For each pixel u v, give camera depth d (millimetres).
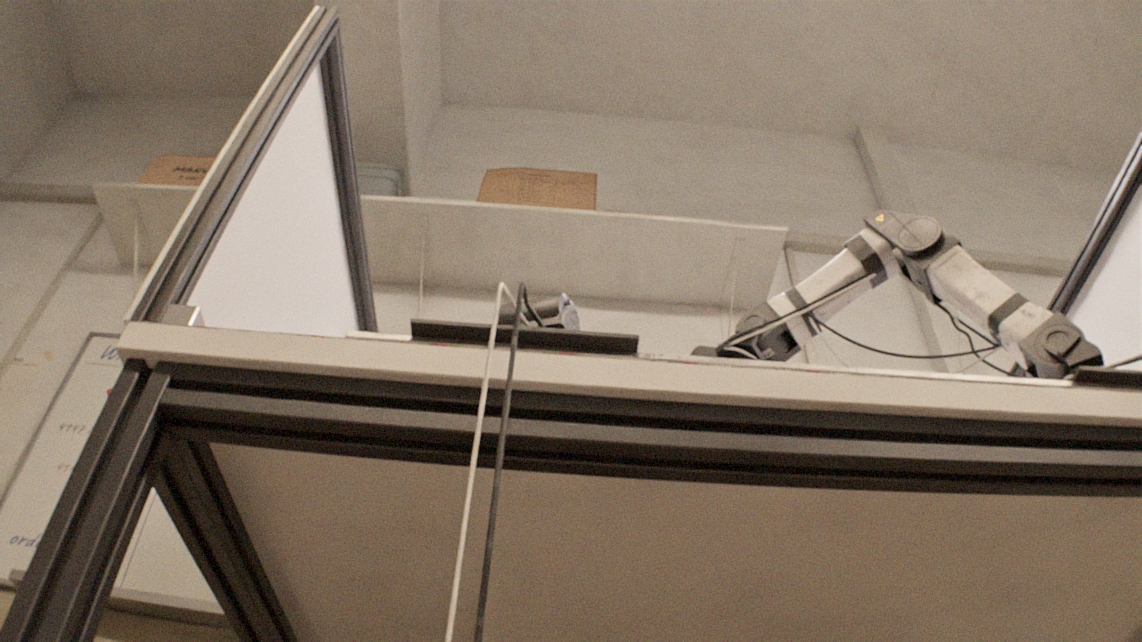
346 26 2292
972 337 2411
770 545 859
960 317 2470
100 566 587
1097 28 2728
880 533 838
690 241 2267
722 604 956
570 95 3094
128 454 627
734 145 3050
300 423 670
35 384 2073
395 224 2272
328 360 697
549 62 3001
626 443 667
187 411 669
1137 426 704
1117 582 916
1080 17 2707
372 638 1075
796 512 813
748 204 2798
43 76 2861
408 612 1010
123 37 2955
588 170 2877
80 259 2428
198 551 840
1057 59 2835
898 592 929
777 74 2983
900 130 3110
